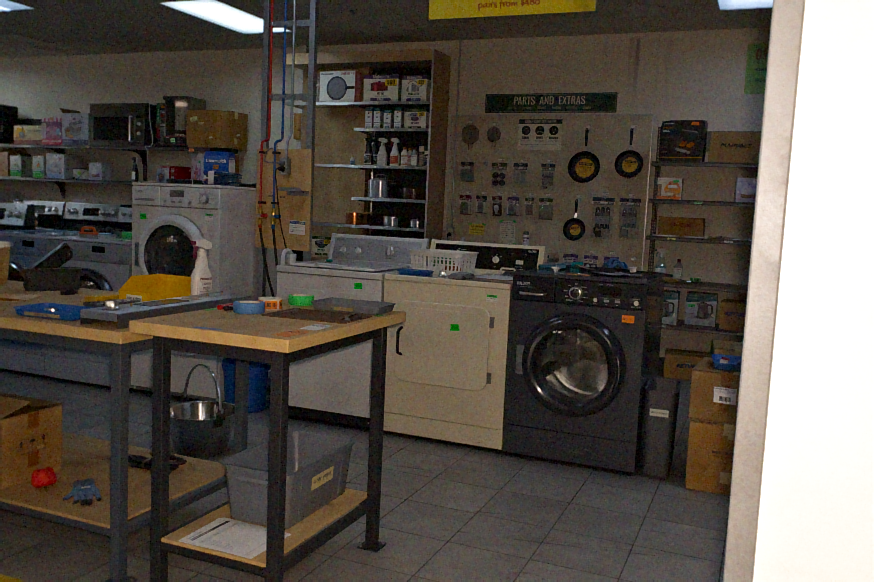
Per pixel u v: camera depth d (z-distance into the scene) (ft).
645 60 22.364
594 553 10.114
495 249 16.003
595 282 13.121
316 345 8.272
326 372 15.251
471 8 13.883
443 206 24.982
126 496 8.711
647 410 13.157
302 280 15.310
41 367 18.172
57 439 10.223
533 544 10.300
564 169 23.388
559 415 13.542
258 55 27.230
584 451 13.431
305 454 10.251
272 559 7.896
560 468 13.425
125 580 8.818
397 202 25.366
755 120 21.393
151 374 16.957
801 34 2.645
